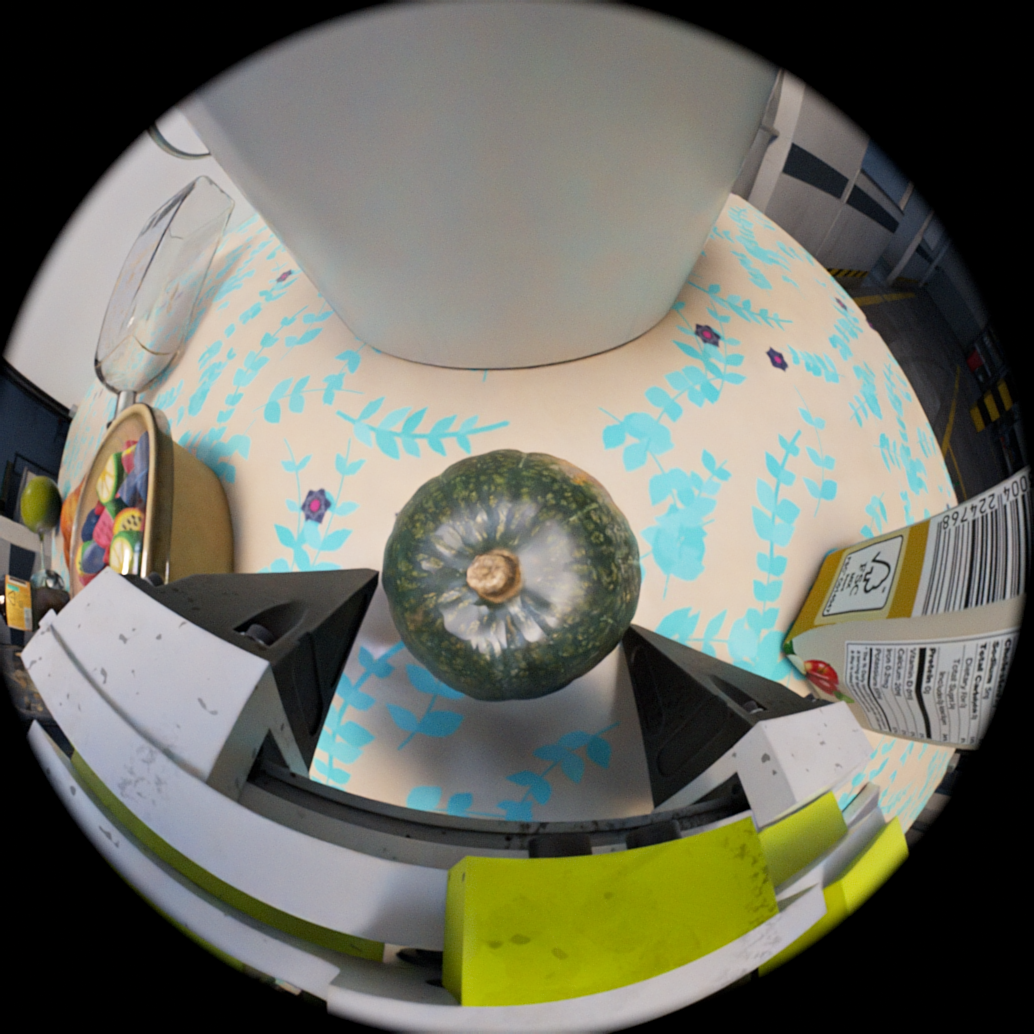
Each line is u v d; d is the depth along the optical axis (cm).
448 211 6.5
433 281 9.3
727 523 12.5
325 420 14.9
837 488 12.3
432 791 10.8
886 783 6.5
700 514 12.6
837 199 44.8
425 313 11.0
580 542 7.8
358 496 13.8
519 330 11.9
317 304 17.2
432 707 11.7
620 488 13.1
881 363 14.0
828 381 13.7
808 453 12.8
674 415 13.7
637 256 8.7
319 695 6.0
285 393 15.6
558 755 10.9
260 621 5.0
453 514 8.3
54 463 127.9
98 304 15.6
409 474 13.9
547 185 5.7
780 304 15.3
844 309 15.4
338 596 7.1
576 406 14.1
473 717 11.5
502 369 14.7
